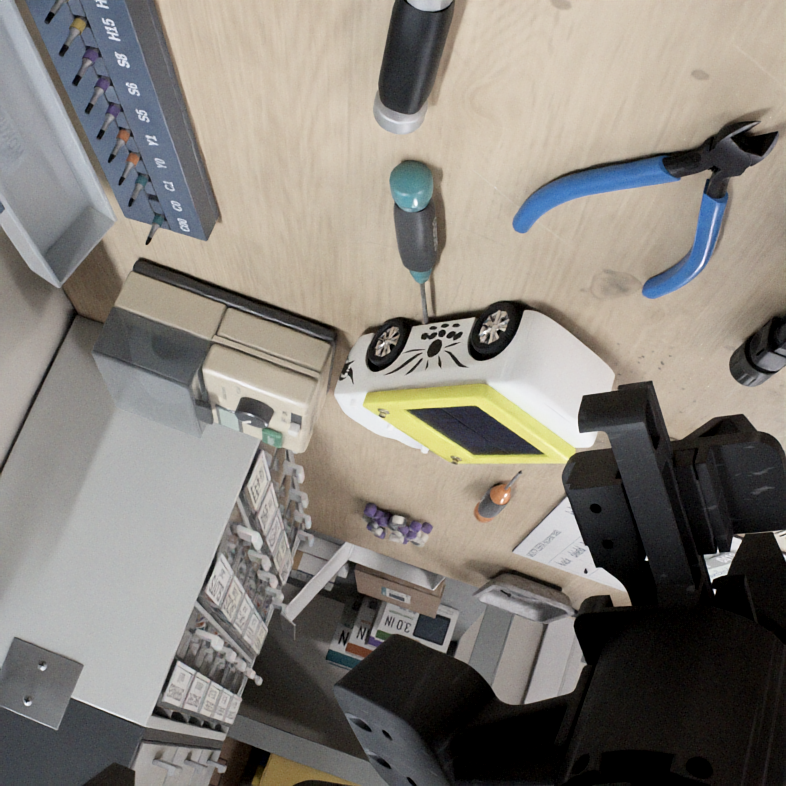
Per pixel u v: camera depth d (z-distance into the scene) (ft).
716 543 0.902
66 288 2.266
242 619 2.912
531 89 1.133
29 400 2.335
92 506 2.253
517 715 0.906
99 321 2.400
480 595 3.444
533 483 2.409
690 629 0.849
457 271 1.586
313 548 4.909
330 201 1.519
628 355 1.647
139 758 2.115
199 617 2.470
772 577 1.127
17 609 2.169
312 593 4.395
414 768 0.960
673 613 0.872
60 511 2.246
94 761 2.070
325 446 2.712
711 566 2.490
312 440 2.702
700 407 1.730
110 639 2.157
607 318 1.559
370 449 2.599
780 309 1.365
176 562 2.219
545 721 0.904
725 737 0.756
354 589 5.985
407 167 1.331
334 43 1.174
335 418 2.464
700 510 0.882
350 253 1.652
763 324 1.416
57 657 2.136
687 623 0.856
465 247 1.510
